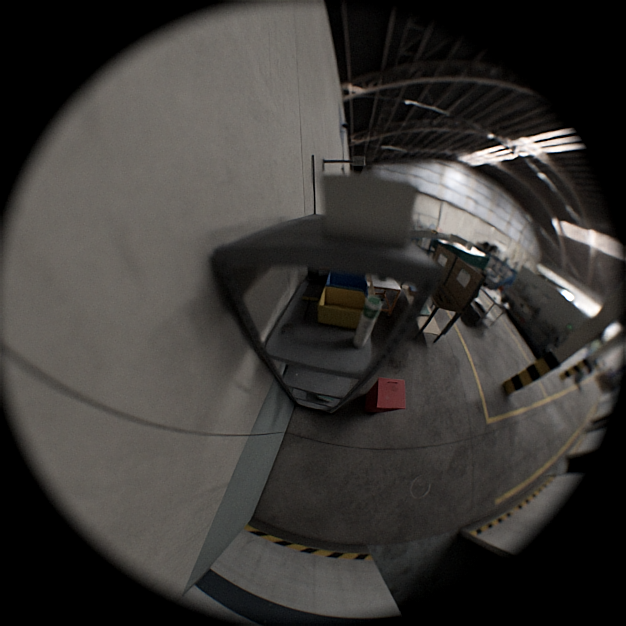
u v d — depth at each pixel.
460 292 1.406
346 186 0.160
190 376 0.234
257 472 0.560
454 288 1.561
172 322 0.192
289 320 0.666
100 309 0.055
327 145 0.887
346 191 0.166
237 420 0.413
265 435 0.690
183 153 0.085
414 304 0.202
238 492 0.311
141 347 0.125
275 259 0.229
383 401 1.006
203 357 0.278
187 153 0.092
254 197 0.330
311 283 0.909
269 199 0.403
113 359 0.071
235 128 0.131
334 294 0.688
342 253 0.190
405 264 0.167
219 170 0.178
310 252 0.204
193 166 0.120
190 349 0.239
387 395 1.042
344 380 0.821
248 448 0.478
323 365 0.487
